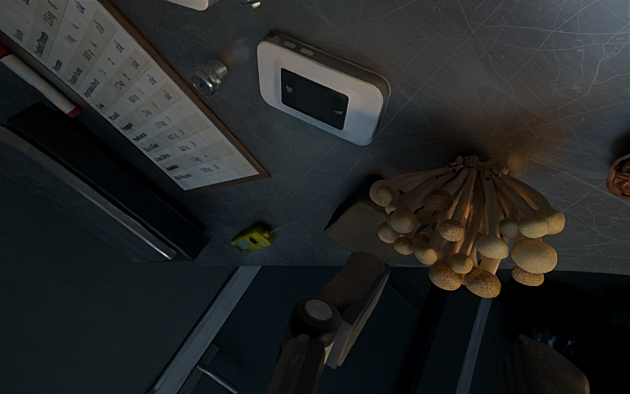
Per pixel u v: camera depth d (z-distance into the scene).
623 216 0.238
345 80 0.244
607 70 0.186
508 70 0.204
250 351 1.347
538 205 0.211
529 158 0.237
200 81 0.301
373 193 0.267
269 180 0.429
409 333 1.804
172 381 0.975
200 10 0.286
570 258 0.283
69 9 0.367
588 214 0.248
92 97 0.491
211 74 0.300
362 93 0.245
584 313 1.563
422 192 0.242
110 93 0.457
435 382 1.657
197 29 0.303
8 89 0.639
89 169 0.585
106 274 0.947
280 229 0.491
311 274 1.547
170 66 0.358
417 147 0.275
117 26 0.347
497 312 1.850
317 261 0.535
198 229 0.662
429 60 0.221
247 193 0.485
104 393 0.913
